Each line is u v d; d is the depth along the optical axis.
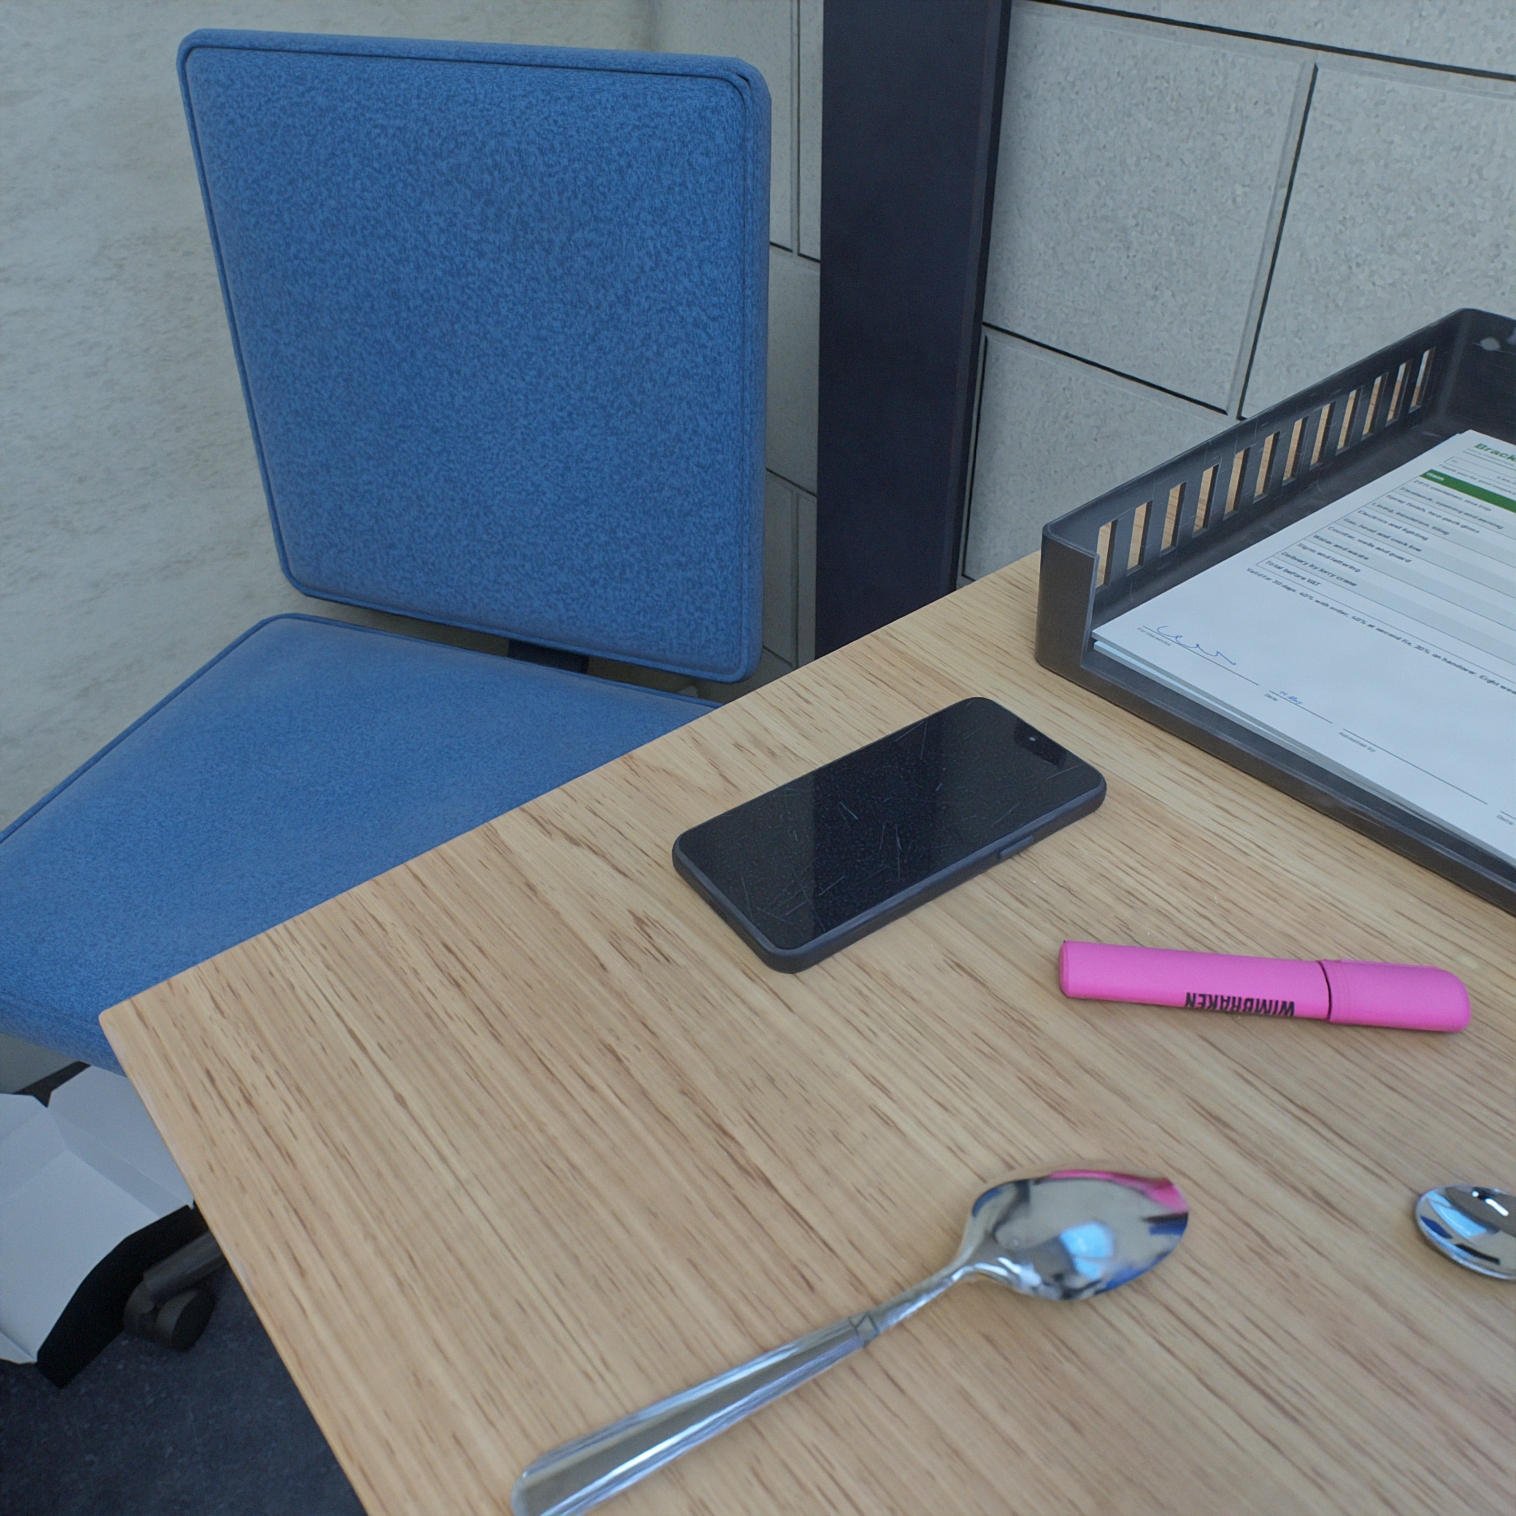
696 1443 0.310
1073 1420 0.318
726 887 0.446
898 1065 0.400
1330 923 0.443
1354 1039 0.405
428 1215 0.365
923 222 0.901
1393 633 0.557
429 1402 0.325
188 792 0.942
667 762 0.516
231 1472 1.018
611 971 0.432
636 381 0.893
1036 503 1.063
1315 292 0.810
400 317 0.934
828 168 0.950
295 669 1.049
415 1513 0.305
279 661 1.064
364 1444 0.317
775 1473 0.311
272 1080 0.402
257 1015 0.422
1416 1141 0.377
